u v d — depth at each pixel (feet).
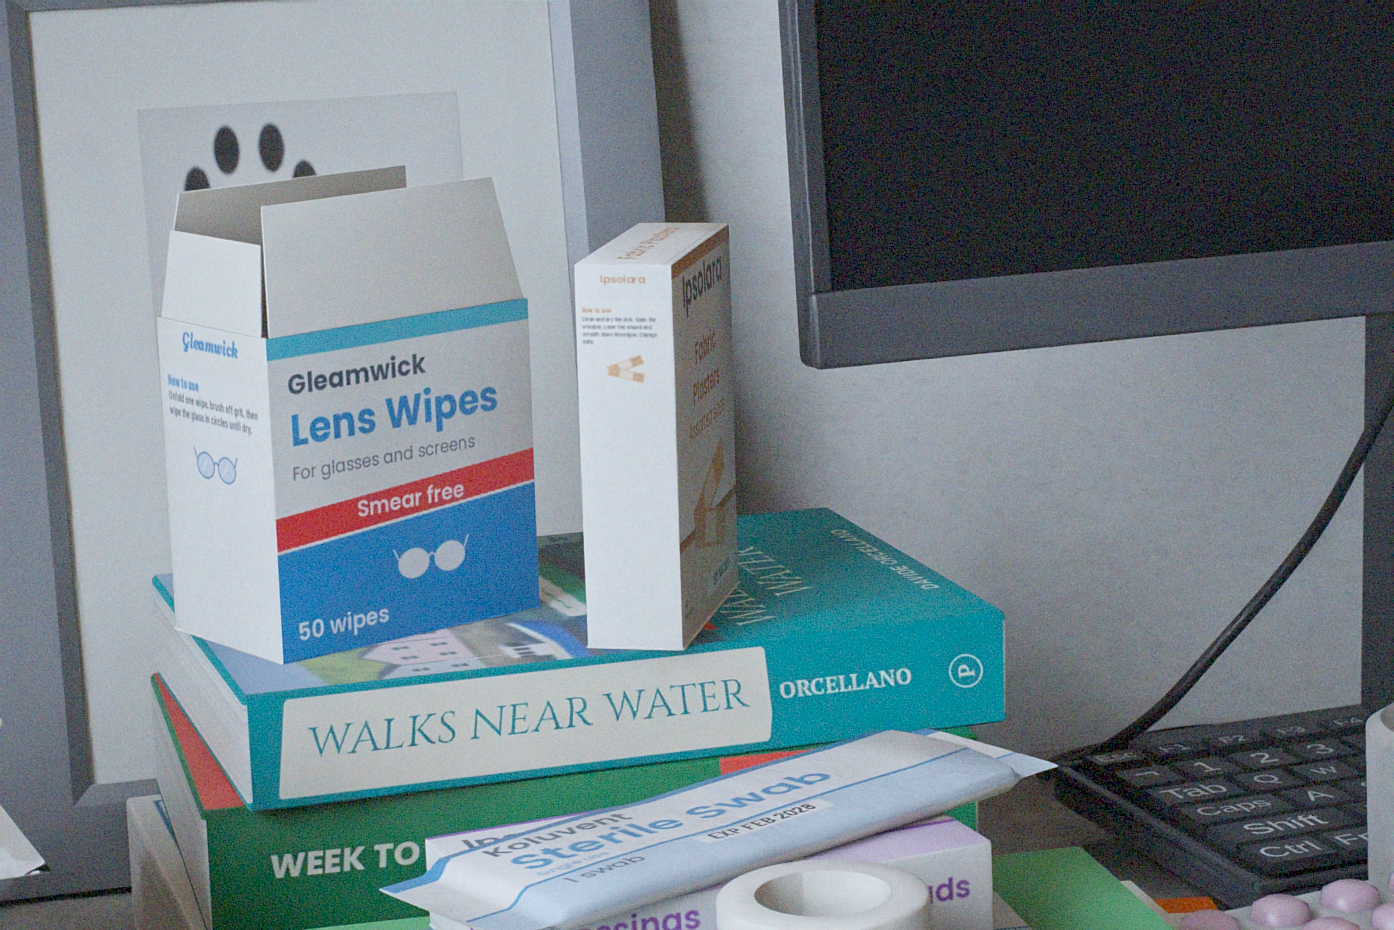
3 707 3.343
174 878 3.033
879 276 3.020
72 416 3.374
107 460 3.384
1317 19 3.148
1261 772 3.357
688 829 2.382
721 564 3.056
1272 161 3.145
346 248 2.897
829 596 3.074
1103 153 3.085
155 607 3.220
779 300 3.668
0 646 3.341
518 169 3.485
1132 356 3.790
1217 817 3.229
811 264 2.994
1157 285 3.110
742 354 3.668
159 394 3.396
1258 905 2.723
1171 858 3.221
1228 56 3.120
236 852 2.861
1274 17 3.133
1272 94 3.139
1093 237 3.089
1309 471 3.875
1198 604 3.869
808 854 2.383
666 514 2.886
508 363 3.005
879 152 3.011
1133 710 3.873
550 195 3.494
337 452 2.904
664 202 3.613
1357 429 3.881
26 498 3.346
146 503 3.394
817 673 2.964
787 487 3.711
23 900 3.373
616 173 3.492
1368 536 3.670
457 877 2.329
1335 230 3.173
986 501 3.776
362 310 2.904
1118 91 3.085
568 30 3.479
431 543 2.979
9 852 2.253
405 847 2.895
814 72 2.979
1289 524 3.881
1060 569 3.816
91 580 3.382
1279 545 3.882
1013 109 3.051
